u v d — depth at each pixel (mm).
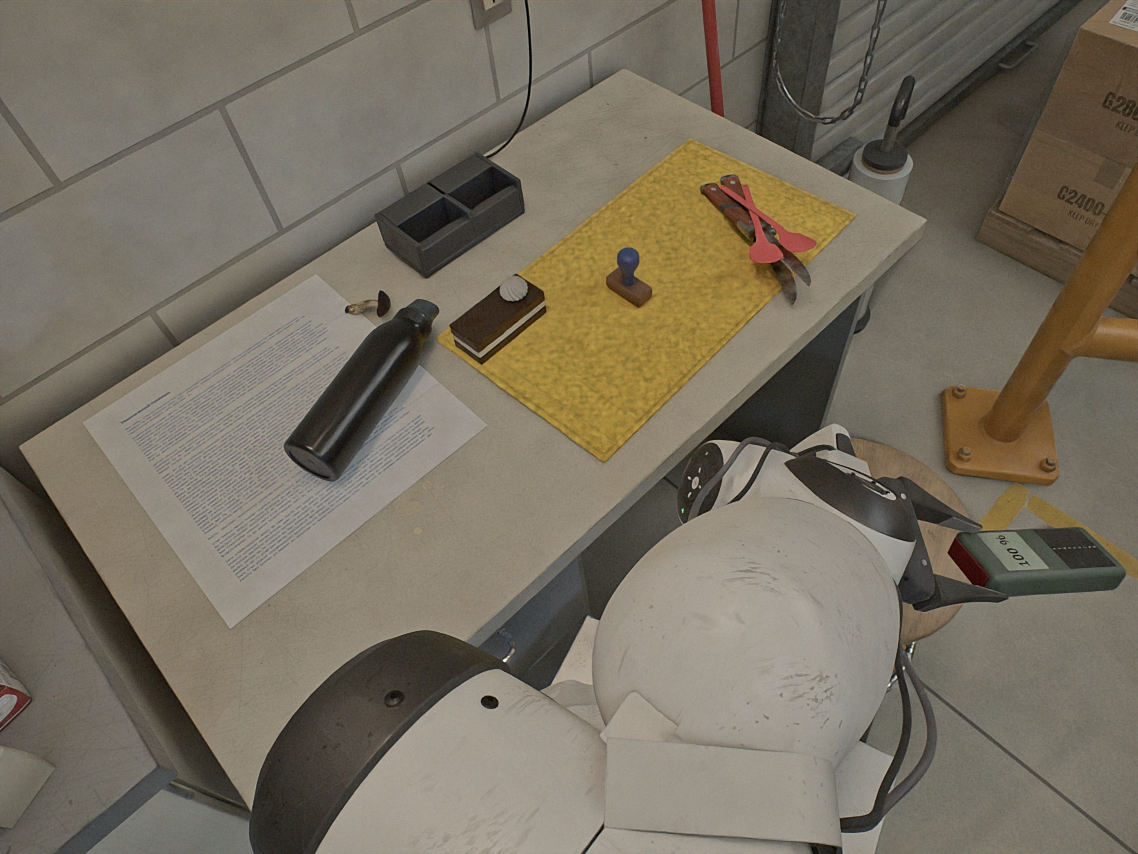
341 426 893
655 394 967
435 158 1236
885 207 1143
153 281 1017
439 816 222
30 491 1030
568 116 1321
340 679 254
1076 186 1876
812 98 1776
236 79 946
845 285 1058
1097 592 1563
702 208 1160
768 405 1638
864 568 312
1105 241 1282
